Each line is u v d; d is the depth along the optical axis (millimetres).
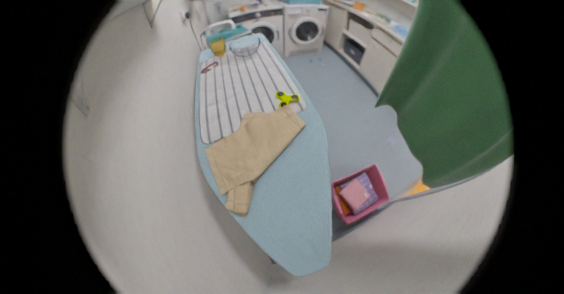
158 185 235
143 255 97
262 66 521
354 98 1598
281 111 422
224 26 1493
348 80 1729
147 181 201
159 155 273
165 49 331
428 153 262
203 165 365
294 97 449
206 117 425
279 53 1773
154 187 218
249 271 461
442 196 451
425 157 279
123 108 151
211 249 324
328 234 300
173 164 331
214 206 500
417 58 203
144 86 229
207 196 478
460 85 112
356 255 539
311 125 414
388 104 383
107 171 92
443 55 127
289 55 1859
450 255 112
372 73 1478
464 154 143
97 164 70
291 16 1270
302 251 284
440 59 142
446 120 179
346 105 1548
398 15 890
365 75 1614
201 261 246
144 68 219
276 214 321
